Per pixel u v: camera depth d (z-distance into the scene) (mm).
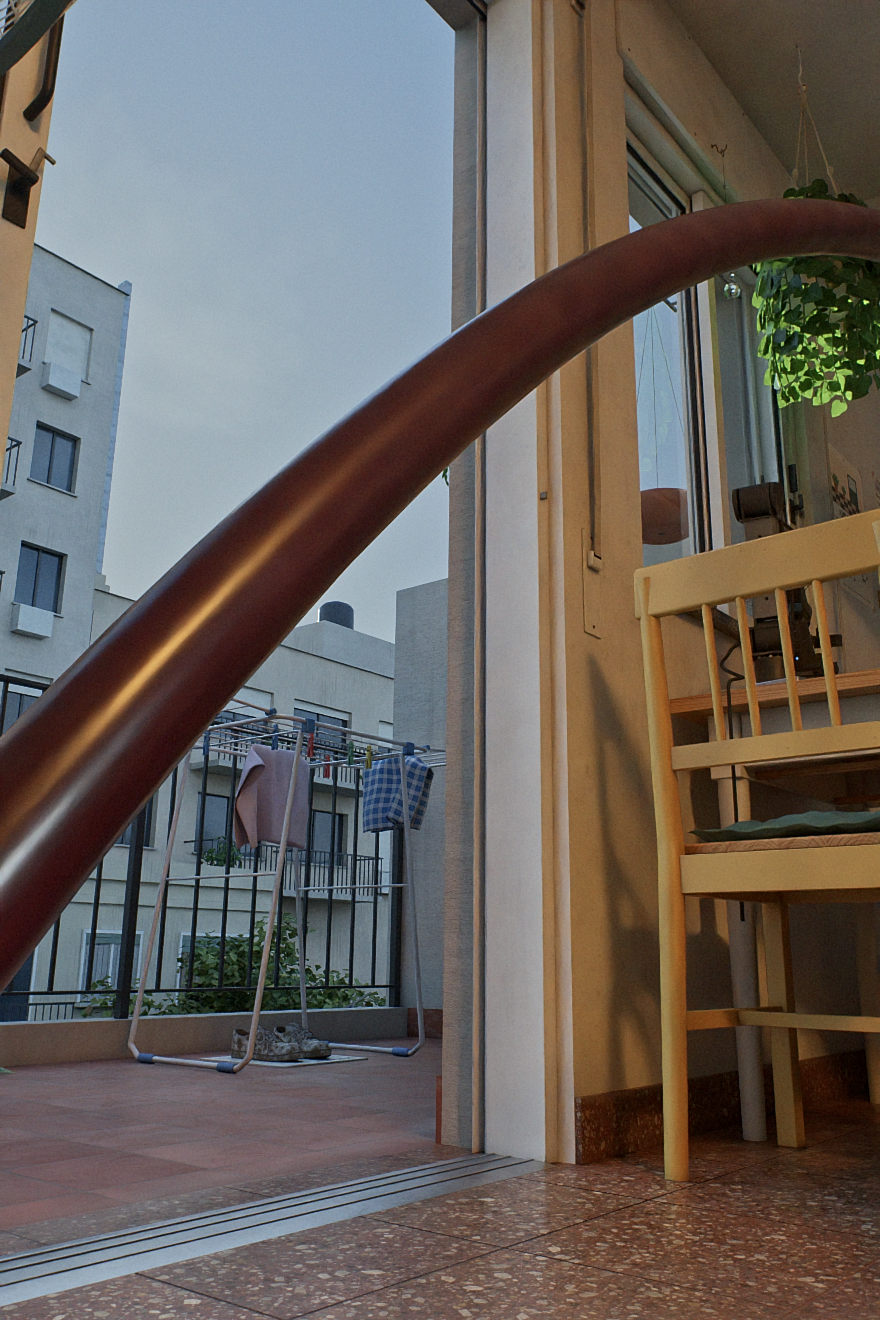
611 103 2271
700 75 2689
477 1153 1627
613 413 2041
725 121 2782
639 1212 1264
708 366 2586
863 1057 2476
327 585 217
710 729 1971
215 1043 3263
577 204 2066
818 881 1433
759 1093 1792
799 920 2344
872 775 2424
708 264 383
